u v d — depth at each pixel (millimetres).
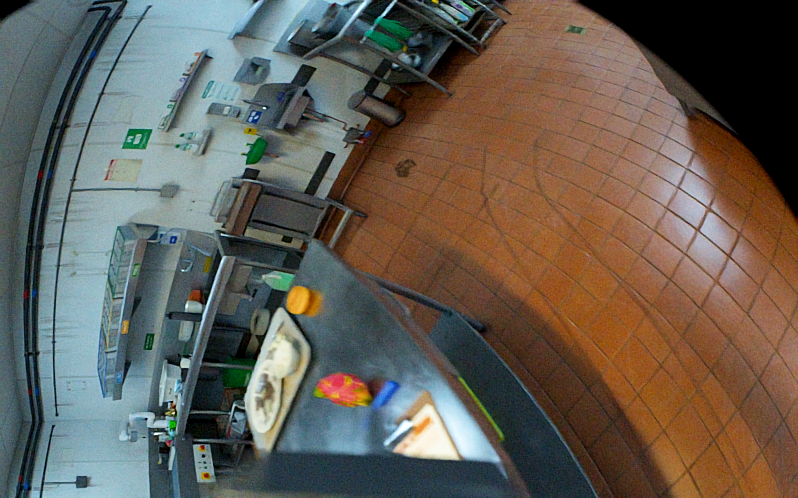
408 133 1481
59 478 3085
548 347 1135
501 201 1113
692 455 614
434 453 625
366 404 773
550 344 1122
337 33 575
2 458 2587
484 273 1348
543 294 1092
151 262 2434
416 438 664
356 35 749
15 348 2471
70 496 3042
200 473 3096
